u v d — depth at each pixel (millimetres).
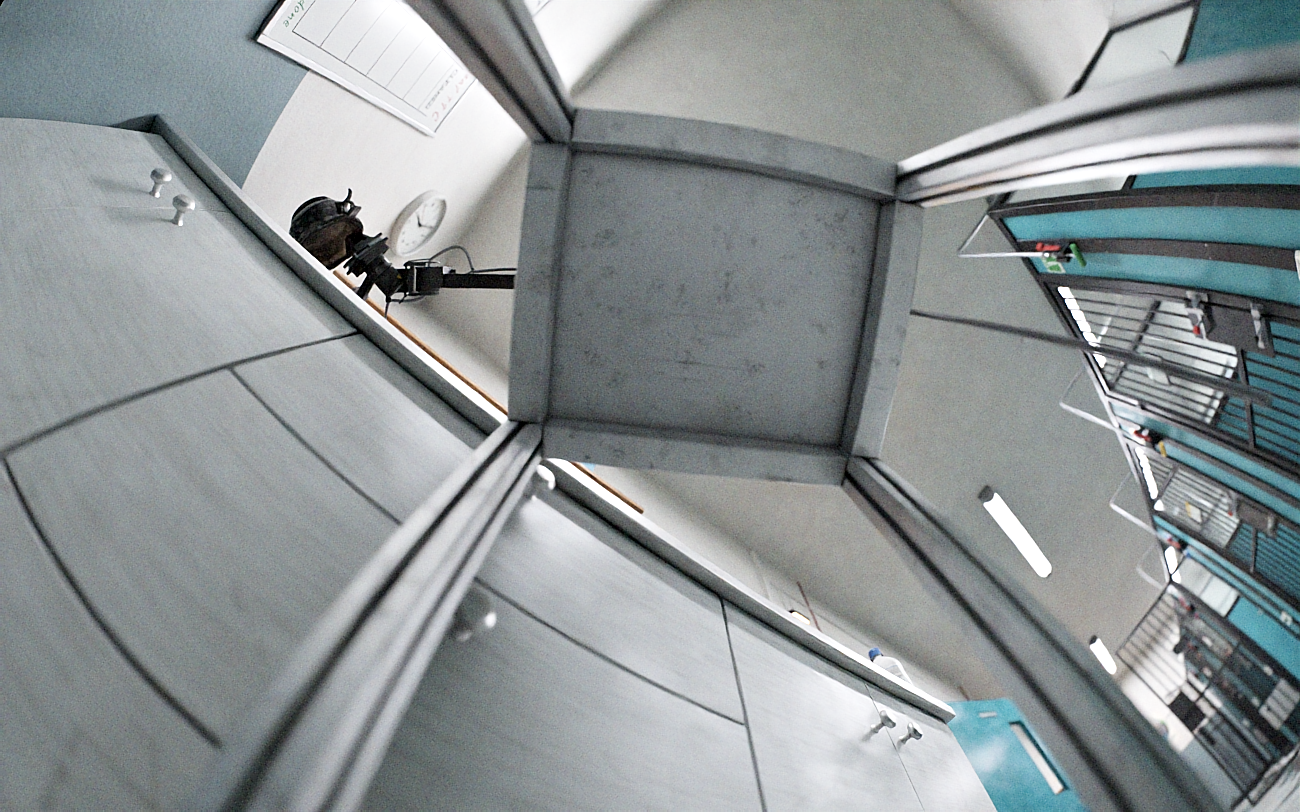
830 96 1986
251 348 313
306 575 221
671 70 1931
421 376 510
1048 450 2629
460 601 268
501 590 346
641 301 473
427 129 1188
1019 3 1405
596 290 468
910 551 348
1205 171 518
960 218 2183
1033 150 215
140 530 138
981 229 2201
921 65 1917
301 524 245
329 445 319
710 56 1912
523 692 276
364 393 408
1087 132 166
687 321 481
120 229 220
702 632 501
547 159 392
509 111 302
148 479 160
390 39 751
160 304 237
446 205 1648
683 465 485
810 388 507
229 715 122
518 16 193
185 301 267
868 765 453
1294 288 380
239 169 638
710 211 449
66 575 84
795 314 483
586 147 410
